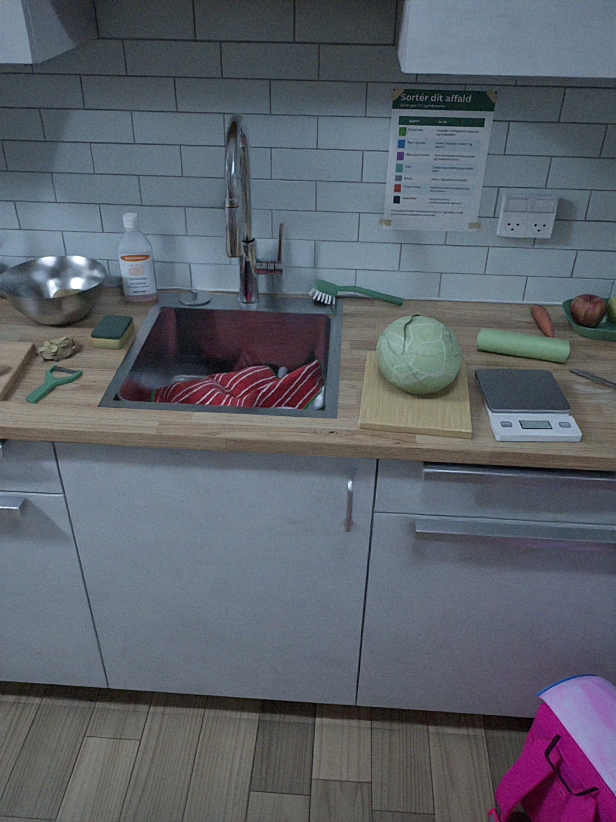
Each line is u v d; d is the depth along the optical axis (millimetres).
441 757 1724
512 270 1680
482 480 1267
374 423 1278
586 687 1411
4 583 1562
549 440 1261
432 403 1329
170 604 1562
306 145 1555
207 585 1520
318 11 1411
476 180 1570
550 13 1090
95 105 1539
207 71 1486
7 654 1703
